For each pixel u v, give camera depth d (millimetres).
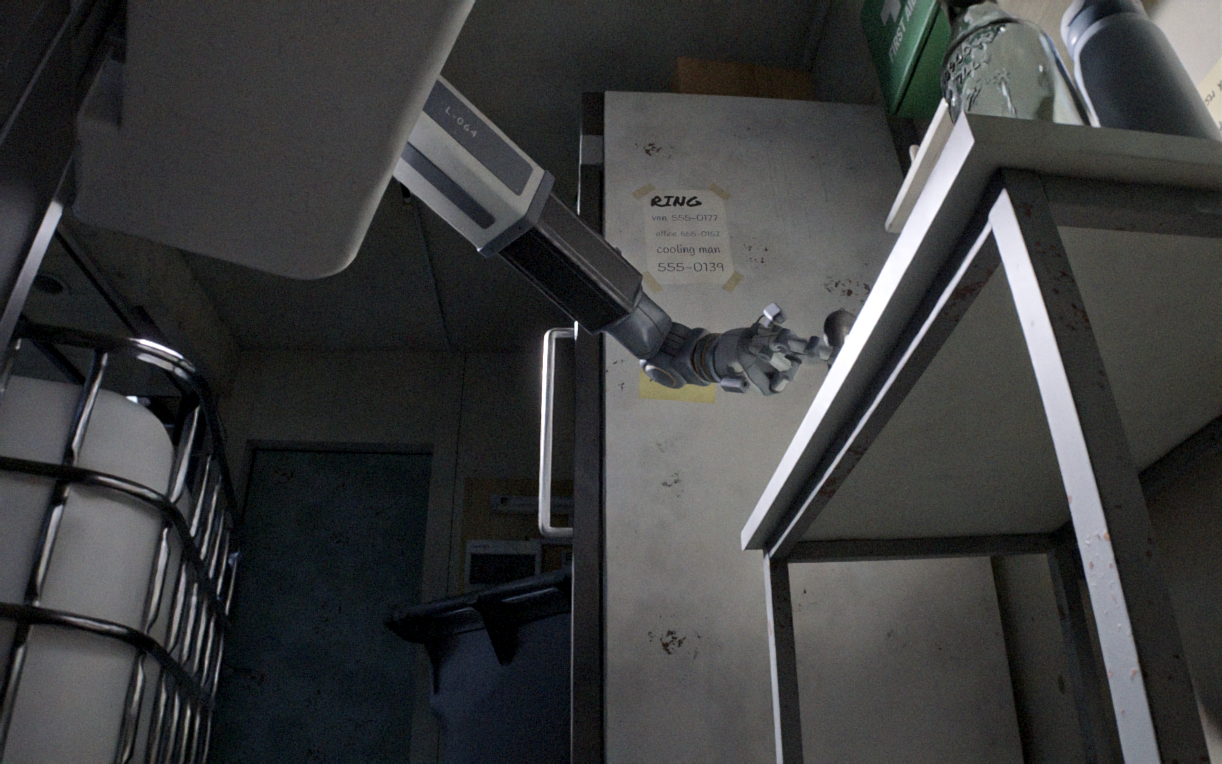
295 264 783
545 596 2009
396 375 3717
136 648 1152
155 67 563
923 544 983
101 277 2767
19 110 381
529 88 2443
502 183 866
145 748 1279
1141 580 312
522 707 1949
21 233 441
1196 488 783
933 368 619
